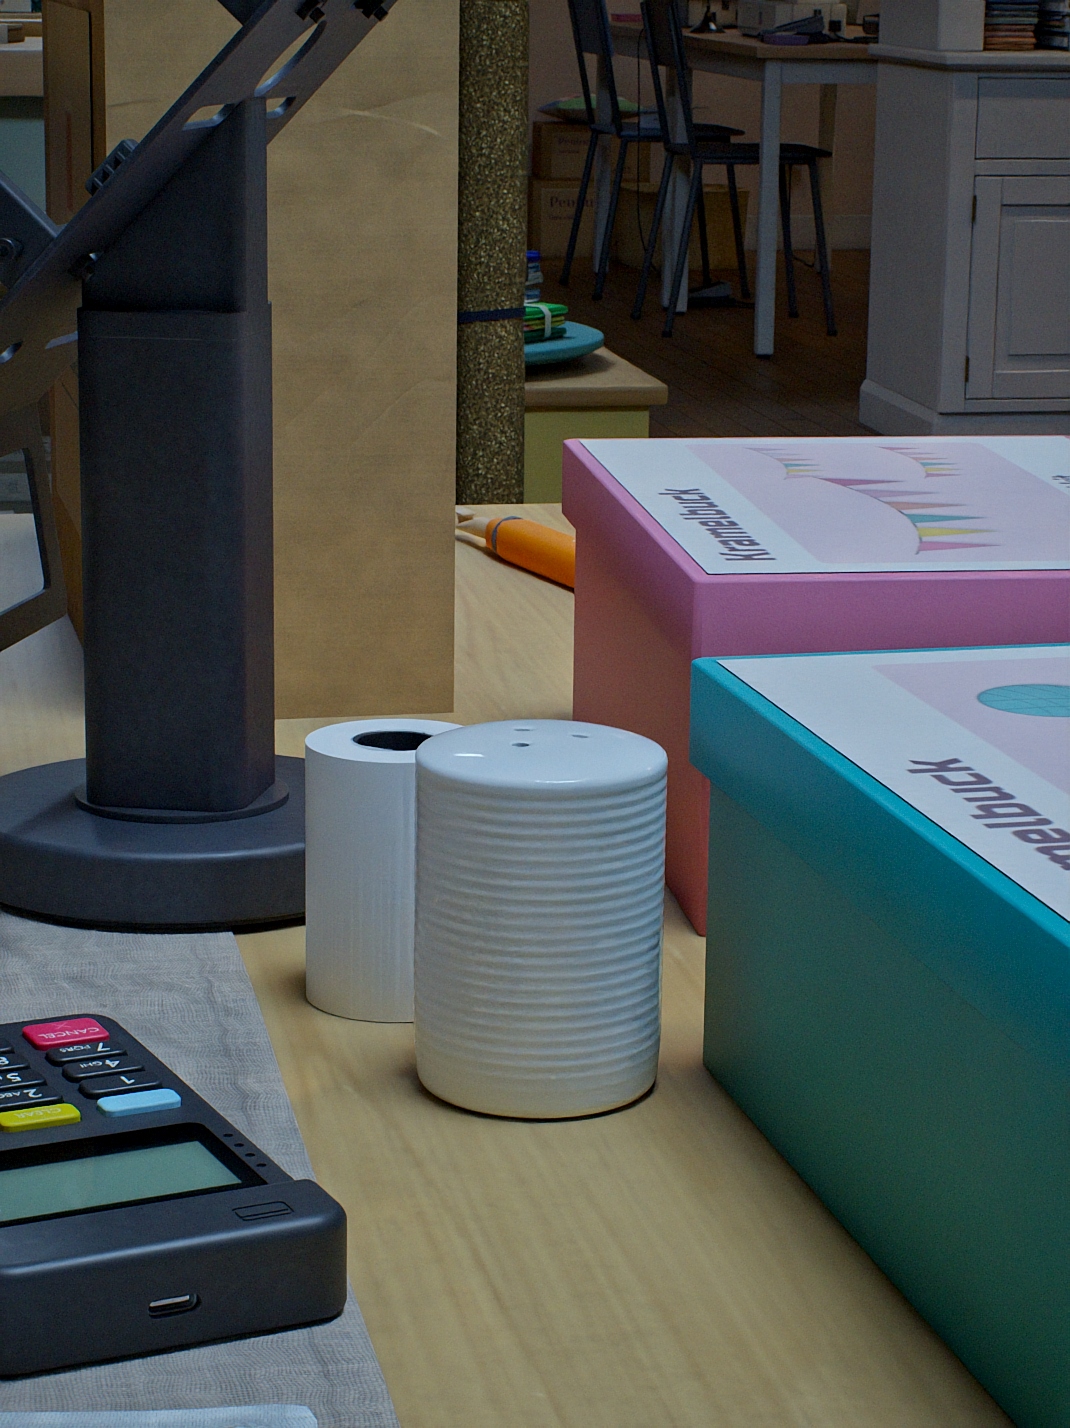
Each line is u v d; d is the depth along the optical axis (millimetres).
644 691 834
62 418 1090
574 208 10202
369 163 941
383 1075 671
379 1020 703
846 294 9382
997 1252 522
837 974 593
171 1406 518
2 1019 699
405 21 933
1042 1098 501
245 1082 663
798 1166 620
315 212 943
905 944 547
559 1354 541
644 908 646
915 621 751
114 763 787
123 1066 620
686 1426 516
